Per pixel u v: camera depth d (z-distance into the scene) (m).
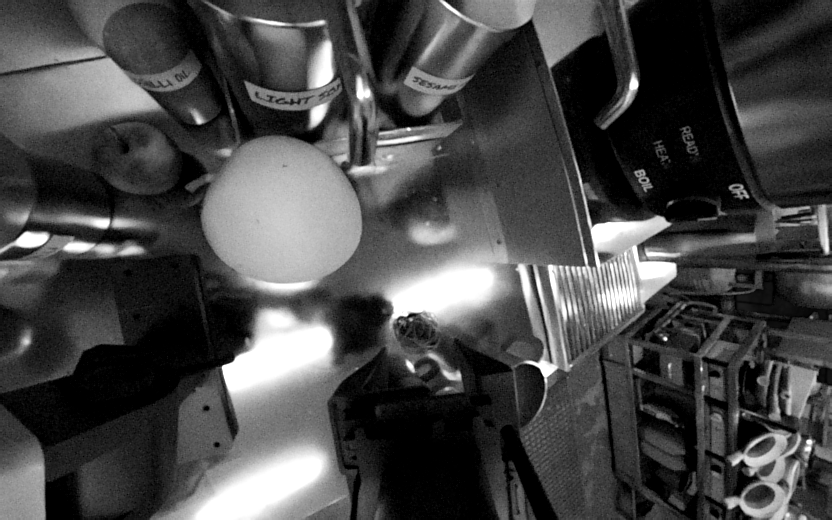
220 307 0.228
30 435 0.074
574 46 0.223
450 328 0.310
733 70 0.129
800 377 0.999
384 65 0.195
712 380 1.082
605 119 0.103
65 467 0.076
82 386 0.097
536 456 1.481
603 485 1.748
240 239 0.144
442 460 0.106
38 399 0.091
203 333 0.213
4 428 0.073
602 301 0.377
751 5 0.114
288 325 0.249
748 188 0.159
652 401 1.555
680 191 0.190
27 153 0.134
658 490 1.733
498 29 0.138
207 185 0.226
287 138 0.167
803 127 0.115
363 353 0.274
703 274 1.679
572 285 0.350
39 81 0.176
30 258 0.150
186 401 0.206
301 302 0.254
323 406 0.258
